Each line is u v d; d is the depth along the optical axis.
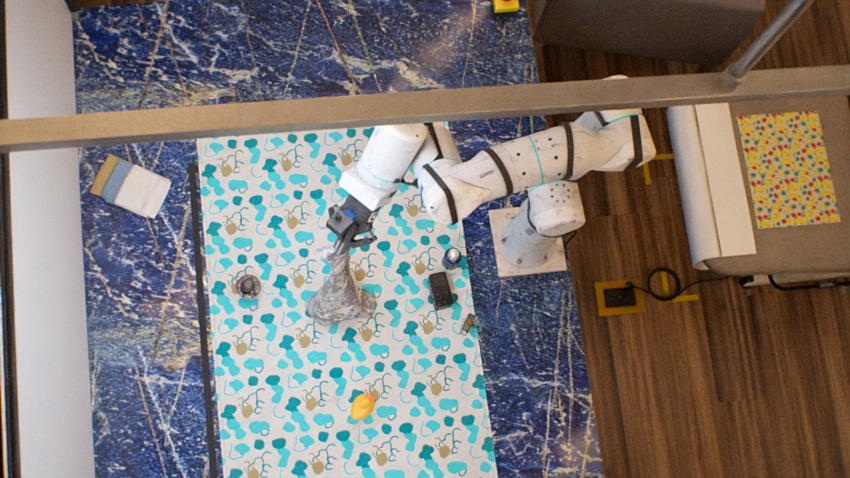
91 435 2.599
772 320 3.791
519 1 3.026
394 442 2.677
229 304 2.728
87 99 2.834
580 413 2.740
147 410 2.642
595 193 3.852
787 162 3.270
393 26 2.970
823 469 3.669
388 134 2.053
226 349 2.698
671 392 3.690
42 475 2.112
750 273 3.199
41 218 2.328
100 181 2.766
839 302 3.831
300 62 2.917
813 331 3.794
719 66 4.030
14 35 2.250
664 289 3.783
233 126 1.220
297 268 2.769
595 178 3.867
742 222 3.205
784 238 3.207
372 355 2.729
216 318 2.716
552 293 2.815
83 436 2.512
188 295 2.725
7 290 1.963
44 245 2.330
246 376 2.686
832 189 3.261
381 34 2.960
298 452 2.650
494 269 2.817
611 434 3.633
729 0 3.281
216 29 2.919
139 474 2.601
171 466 2.613
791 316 3.801
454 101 1.253
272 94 2.886
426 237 2.822
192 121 1.217
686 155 3.261
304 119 1.230
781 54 4.068
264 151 2.841
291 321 2.732
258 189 2.813
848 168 3.288
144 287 2.720
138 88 2.855
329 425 2.673
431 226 2.831
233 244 2.769
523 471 2.689
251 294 2.683
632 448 3.628
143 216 2.767
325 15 2.960
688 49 3.577
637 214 3.846
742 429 3.679
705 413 3.682
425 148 2.106
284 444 2.651
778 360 3.755
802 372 3.752
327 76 2.914
